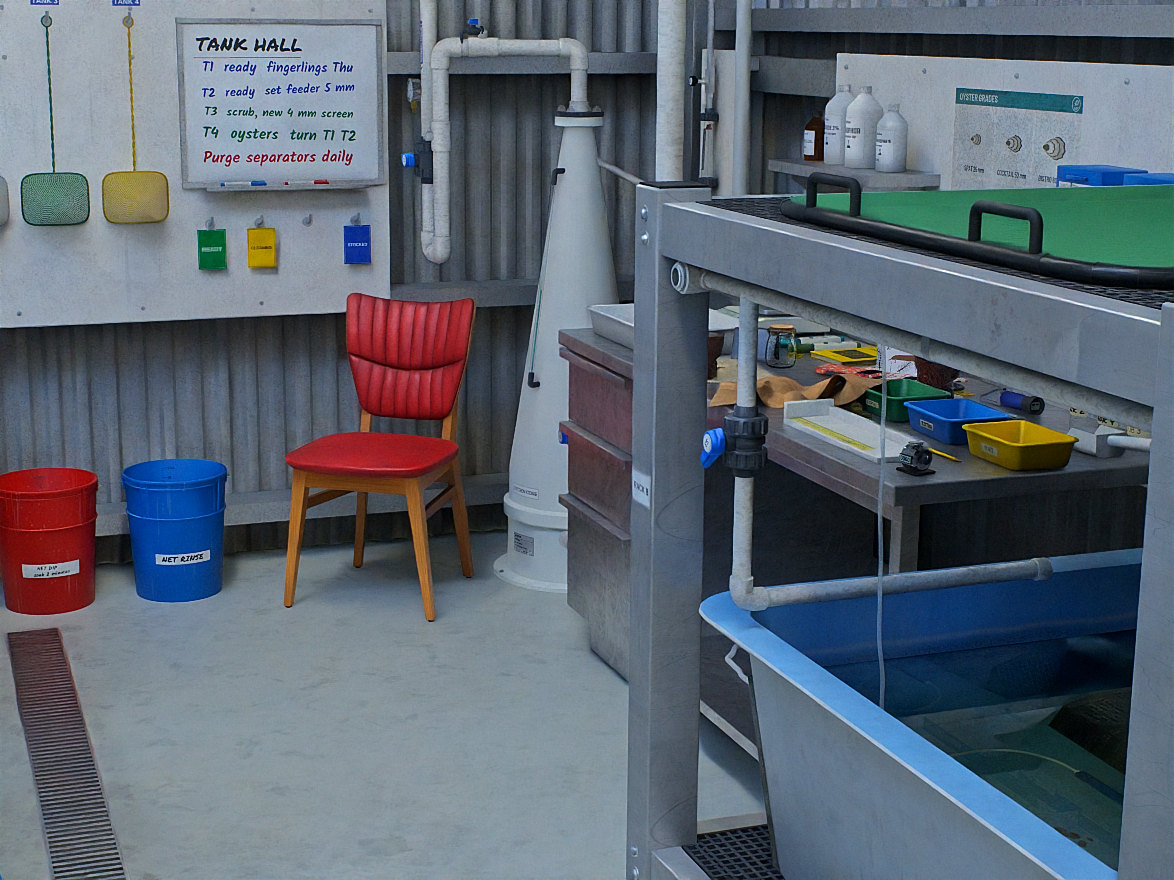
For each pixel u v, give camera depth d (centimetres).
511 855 387.9
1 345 569.8
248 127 561.9
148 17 546.6
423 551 533.6
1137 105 382.9
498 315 622.5
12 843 391.7
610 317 470.5
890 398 378.9
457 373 563.0
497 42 551.5
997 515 474.2
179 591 553.3
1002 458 342.6
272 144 565.4
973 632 295.4
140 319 564.1
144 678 490.2
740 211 259.2
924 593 291.9
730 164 546.3
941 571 278.3
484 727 458.1
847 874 258.3
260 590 566.6
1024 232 223.7
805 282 230.3
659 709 289.4
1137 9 382.7
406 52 579.6
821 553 478.3
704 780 427.1
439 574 584.4
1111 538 432.2
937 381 398.4
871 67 485.7
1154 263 190.4
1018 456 338.8
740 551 264.9
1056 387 188.1
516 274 621.1
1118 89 388.4
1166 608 166.1
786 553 474.7
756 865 289.0
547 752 442.7
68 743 446.4
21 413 573.7
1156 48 401.2
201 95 555.2
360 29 567.2
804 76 524.3
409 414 571.1
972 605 294.9
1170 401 163.6
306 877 377.2
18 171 543.2
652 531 282.6
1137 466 346.5
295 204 572.8
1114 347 172.1
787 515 472.5
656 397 278.1
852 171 462.0
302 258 577.1
